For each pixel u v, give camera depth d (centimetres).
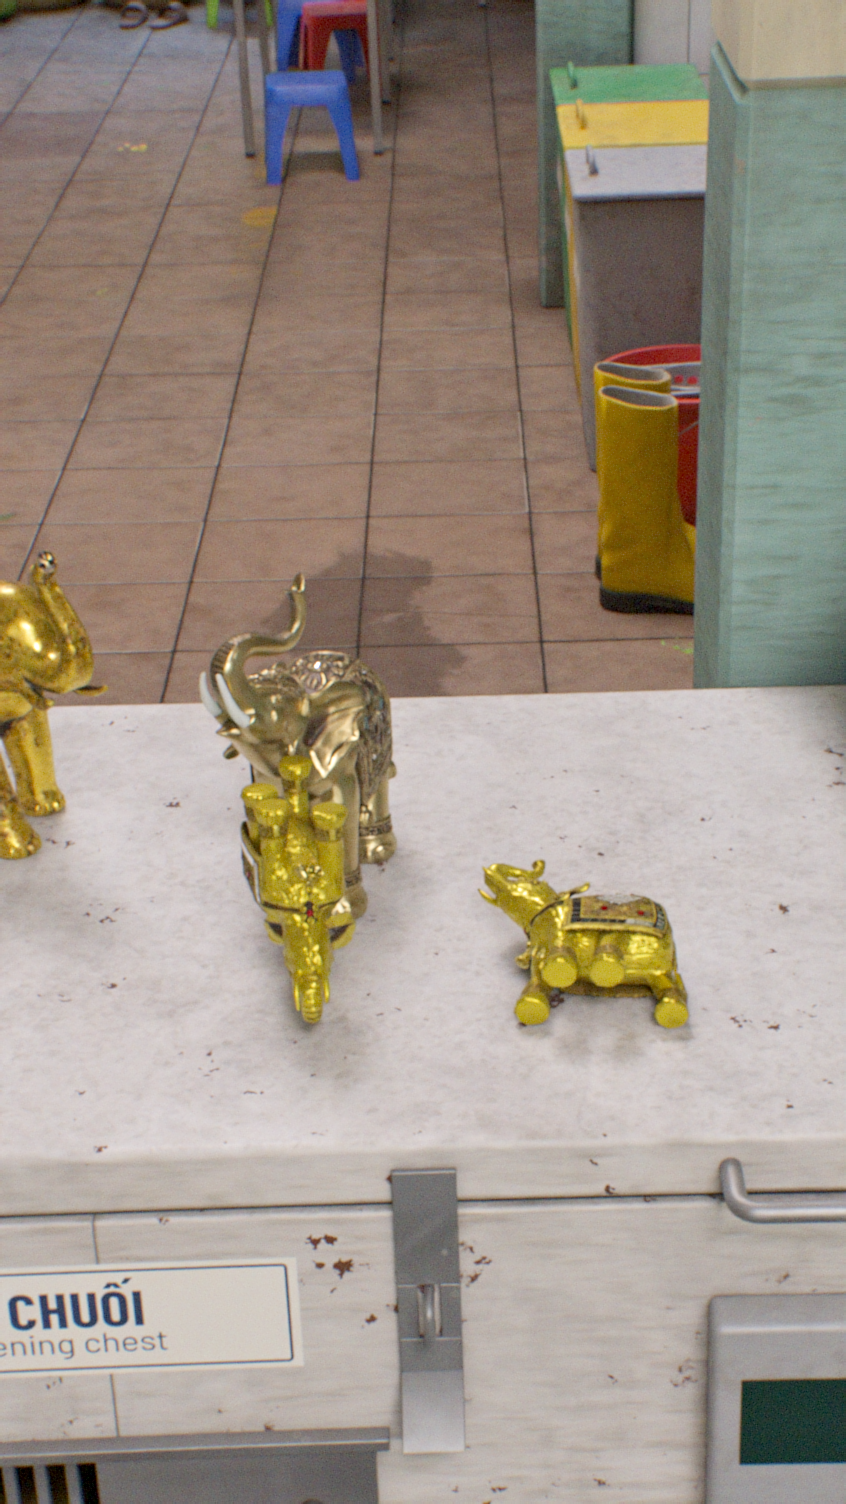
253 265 596.7
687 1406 132.5
